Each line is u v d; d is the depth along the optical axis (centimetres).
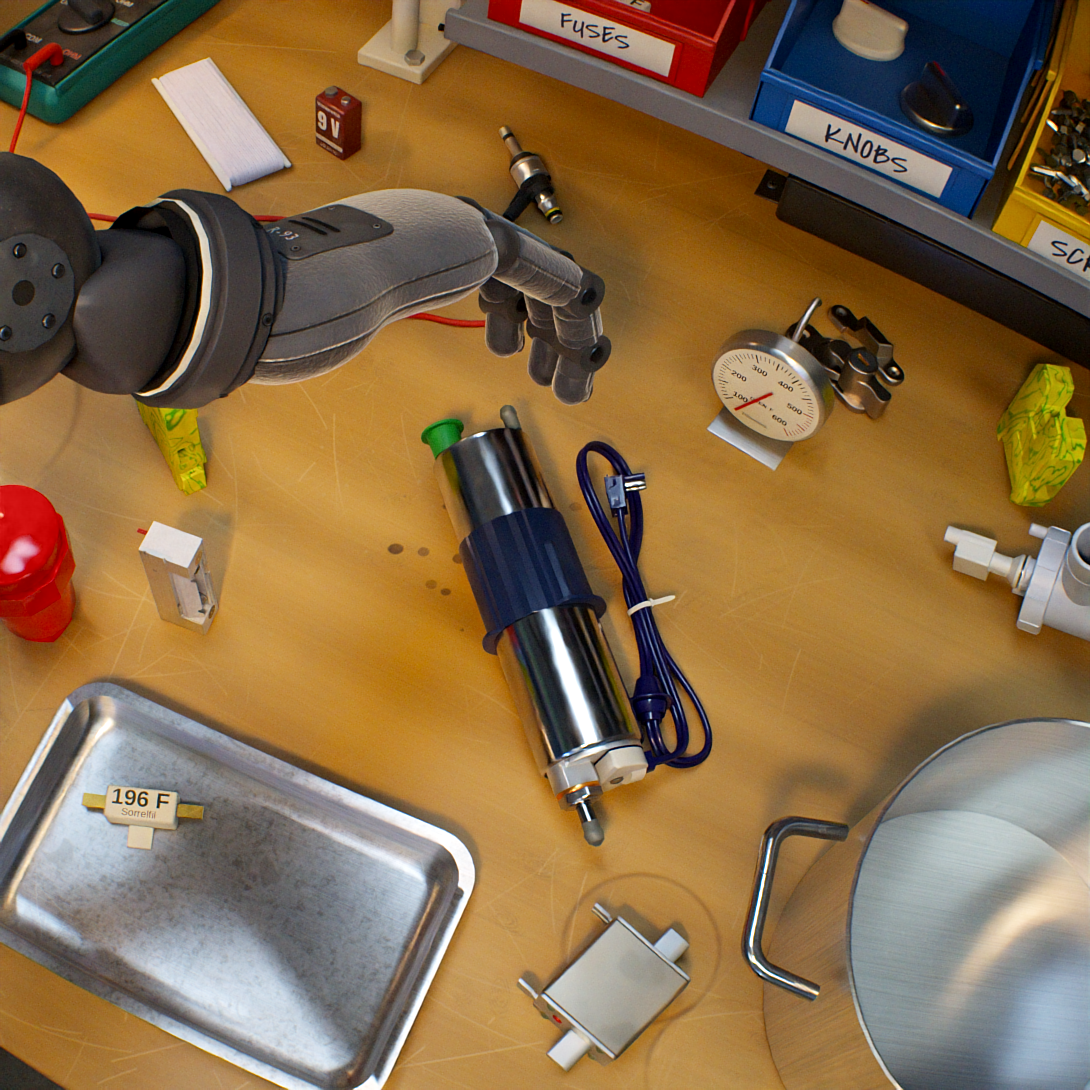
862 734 64.5
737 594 67.6
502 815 60.5
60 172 77.3
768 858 49.8
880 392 72.5
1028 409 70.1
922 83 66.1
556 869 59.5
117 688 59.0
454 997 56.0
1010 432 72.5
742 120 63.5
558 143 82.5
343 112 76.1
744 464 71.7
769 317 77.1
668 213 80.5
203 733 58.4
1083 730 52.7
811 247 80.5
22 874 55.6
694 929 58.7
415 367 72.4
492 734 62.4
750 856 60.8
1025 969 58.5
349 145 78.9
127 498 66.4
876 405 72.7
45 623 58.8
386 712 62.4
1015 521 72.0
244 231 35.8
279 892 57.0
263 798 59.0
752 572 68.4
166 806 57.2
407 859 58.4
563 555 61.3
